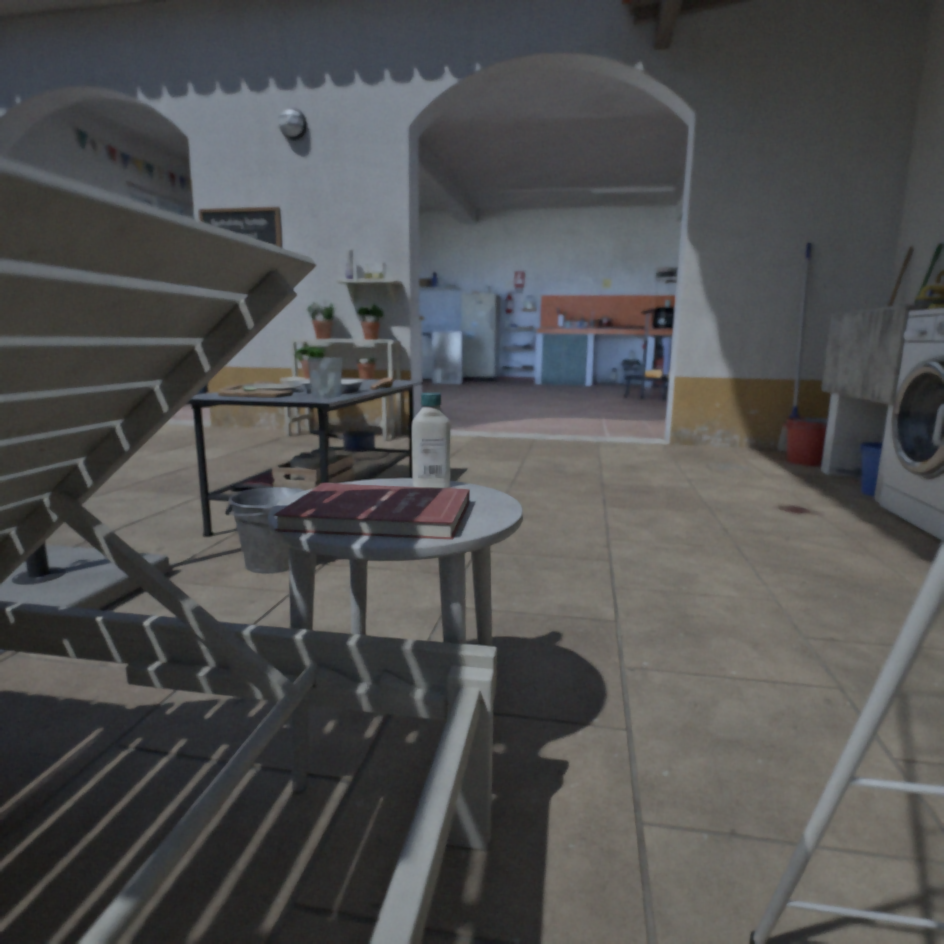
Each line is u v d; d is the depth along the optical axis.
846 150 3.722
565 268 10.441
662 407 6.753
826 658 1.374
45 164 5.810
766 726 1.127
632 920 0.742
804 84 3.688
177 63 4.325
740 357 4.079
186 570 1.844
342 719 1.132
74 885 0.778
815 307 3.935
